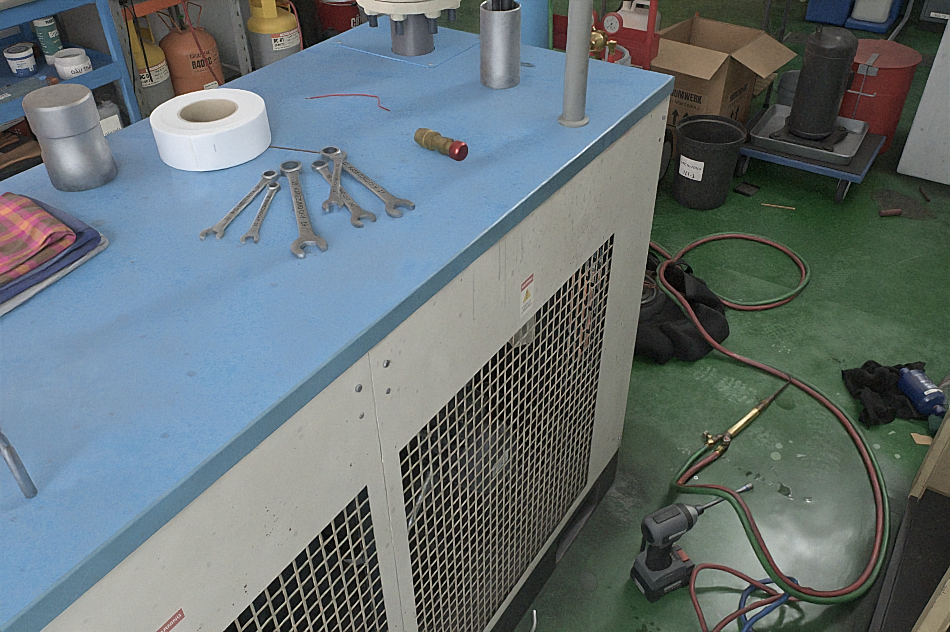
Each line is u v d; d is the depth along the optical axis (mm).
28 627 575
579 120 1180
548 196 1072
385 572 1047
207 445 690
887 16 4443
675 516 1590
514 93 1282
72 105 988
